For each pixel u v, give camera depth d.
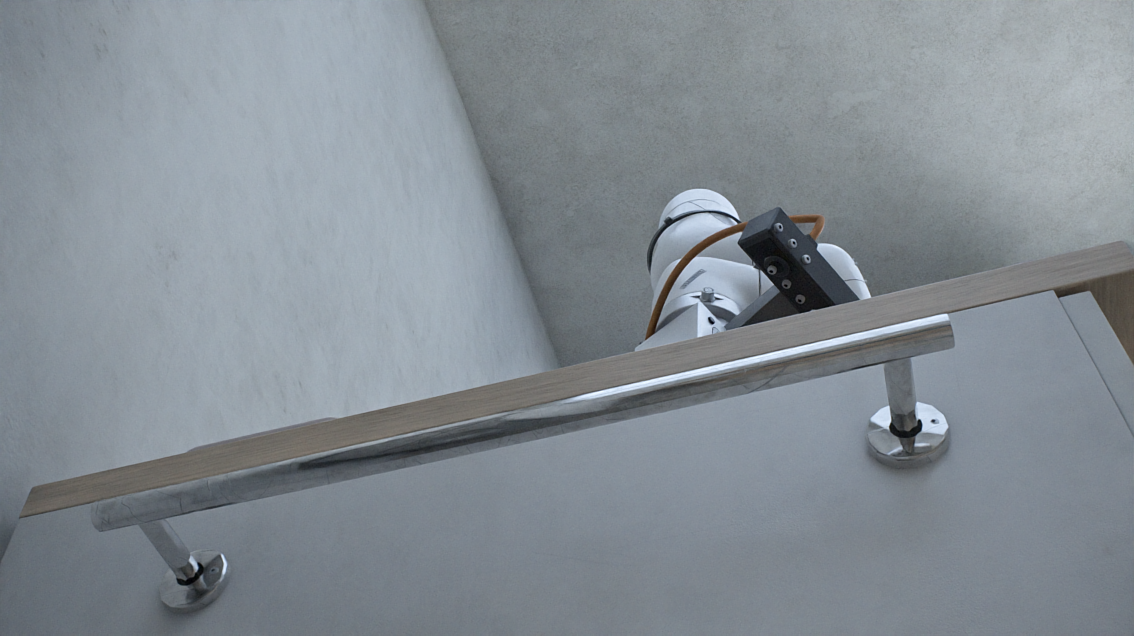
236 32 1.281
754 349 0.638
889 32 2.310
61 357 0.821
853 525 0.528
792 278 0.803
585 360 2.815
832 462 0.561
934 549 0.506
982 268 2.665
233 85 1.241
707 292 0.860
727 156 2.480
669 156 2.478
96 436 0.843
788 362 0.523
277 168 1.315
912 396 0.536
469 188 2.277
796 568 0.519
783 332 0.642
